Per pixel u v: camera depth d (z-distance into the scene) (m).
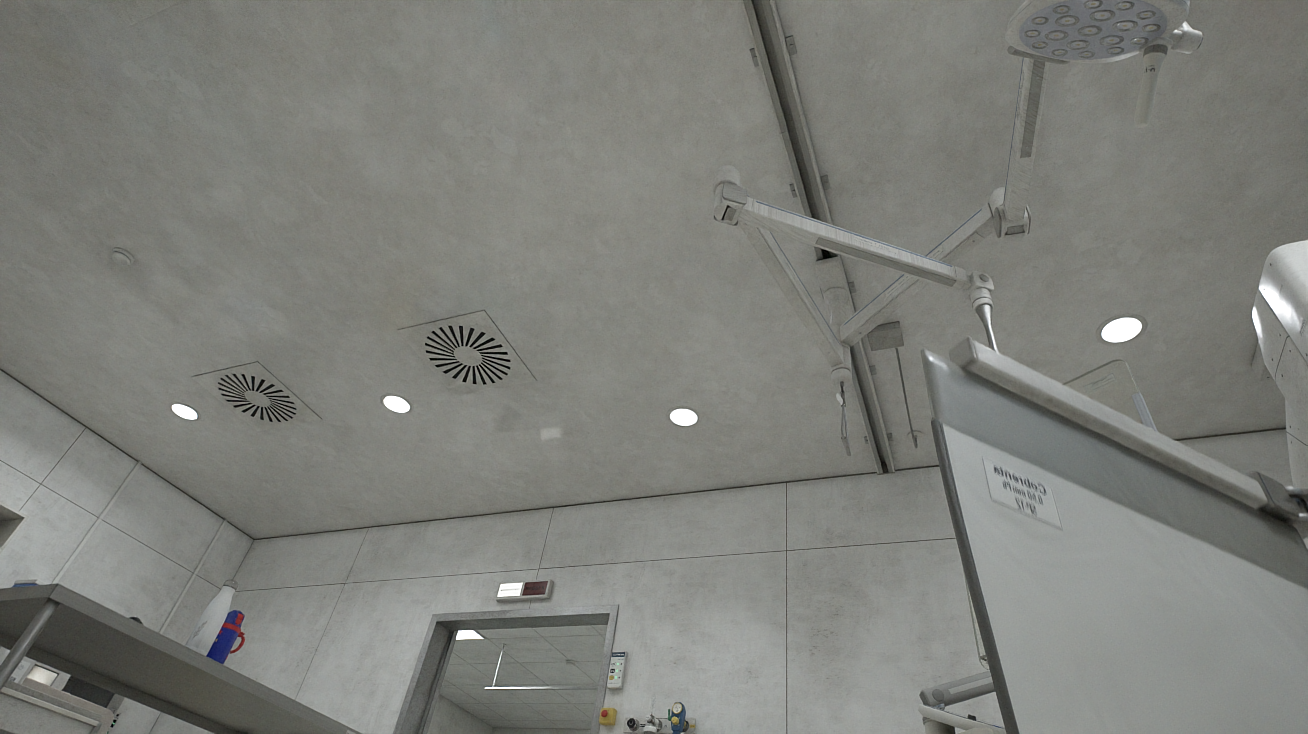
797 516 4.614
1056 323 3.524
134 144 3.398
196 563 6.010
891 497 4.456
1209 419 3.891
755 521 4.706
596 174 3.210
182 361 4.643
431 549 5.630
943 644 3.788
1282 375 2.144
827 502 4.600
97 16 2.938
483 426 4.774
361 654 5.201
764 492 4.827
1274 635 0.653
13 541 4.870
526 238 3.533
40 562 4.993
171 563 5.820
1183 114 2.699
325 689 5.114
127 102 3.229
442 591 5.307
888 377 3.953
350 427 4.979
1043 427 0.682
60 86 3.209
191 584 5.943
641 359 4.090
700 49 2.738
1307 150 2.743
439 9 2.746
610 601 4.716
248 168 3.421
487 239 3.568
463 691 8.222
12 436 4.961
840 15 2.586
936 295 3.485
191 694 2.542
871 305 3.023
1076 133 2.803
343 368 4.491
